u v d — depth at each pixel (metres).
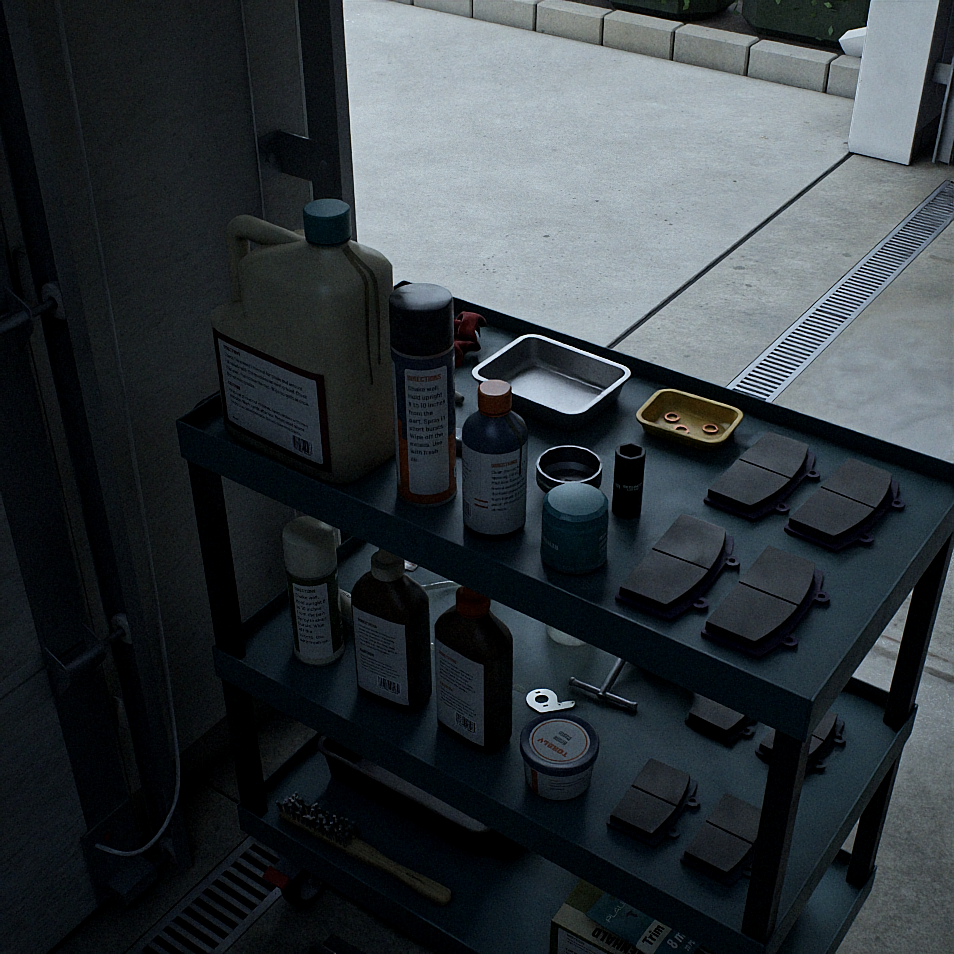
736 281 3.646
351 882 1.858
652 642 1.278
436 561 1.411
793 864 1.510
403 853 1.905
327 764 2.041
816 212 3.995
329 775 2.023
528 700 1.715
